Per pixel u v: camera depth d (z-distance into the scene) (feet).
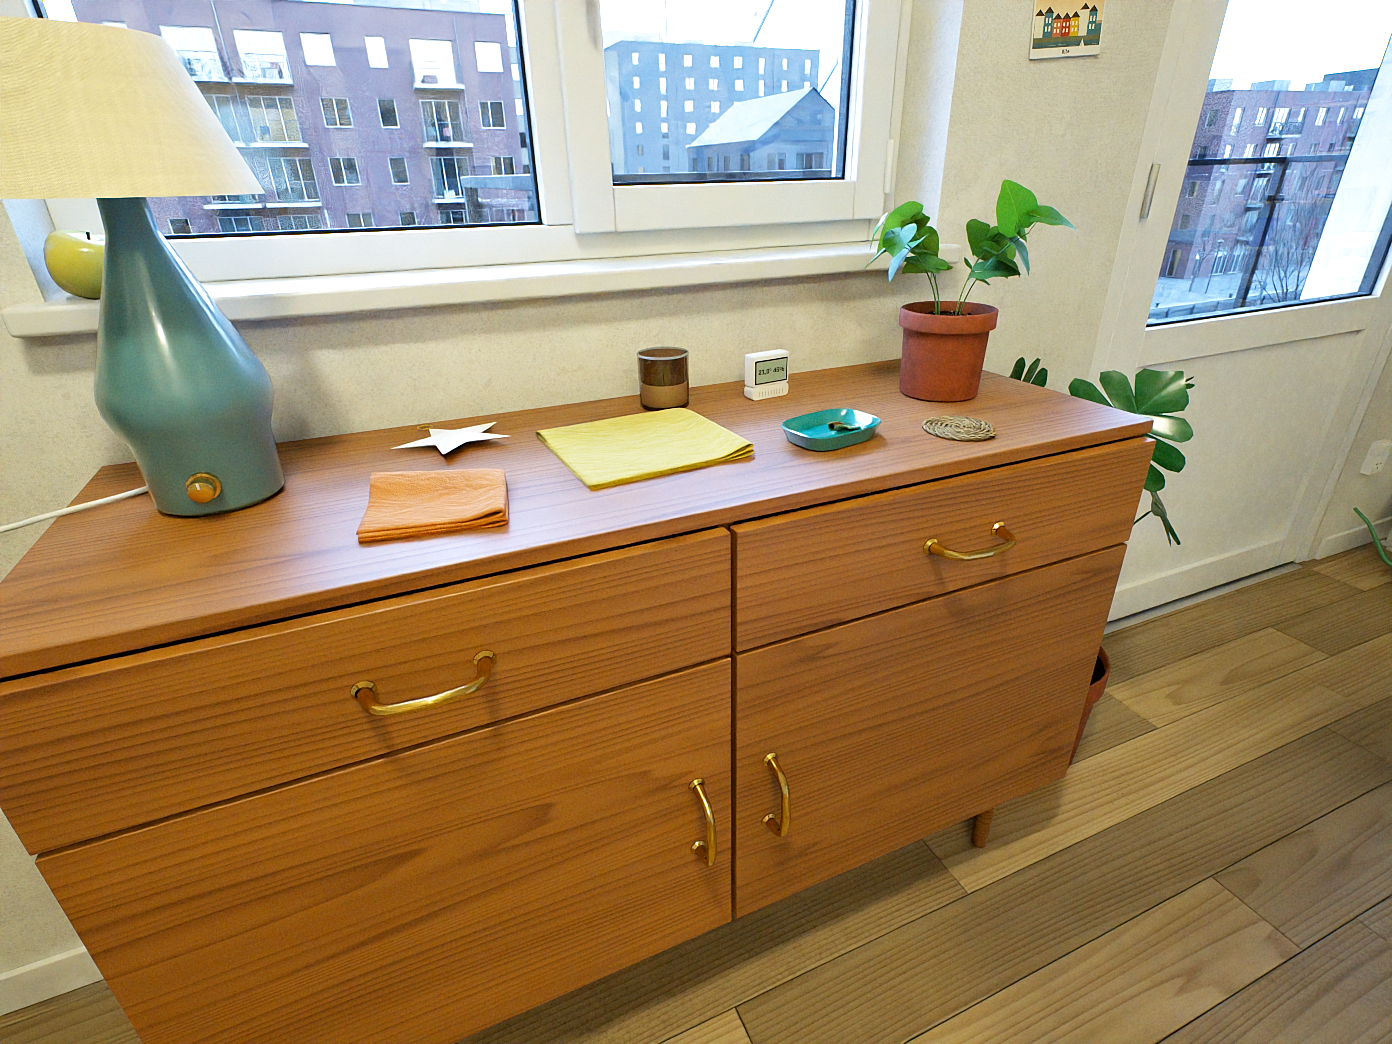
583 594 2.163
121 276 2.053
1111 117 4.100
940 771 3.321
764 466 2.622
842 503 2.490
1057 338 4.610
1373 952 3.642
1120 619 6.275
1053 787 4.617
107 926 1.968
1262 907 3.862
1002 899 3.920
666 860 2.792
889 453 2.716
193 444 2.193
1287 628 6.141
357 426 3.127
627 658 2.326
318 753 2.017
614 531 2.174
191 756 1.876
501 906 2.533
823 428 2.936
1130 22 3.904
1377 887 3.962
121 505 2.415
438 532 2.169
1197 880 4.009
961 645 3.012
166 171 1.858
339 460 2.765
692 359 3.641
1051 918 3.819
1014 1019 3.375
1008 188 2.870
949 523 2.689
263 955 2.209
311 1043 2.426
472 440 2.829
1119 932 3.746
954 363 3.197
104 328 2.085
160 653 1.772
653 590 2.262
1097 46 3.861
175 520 2.299
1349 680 5.519
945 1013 3.402
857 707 2.897
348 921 2.289
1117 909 3.860
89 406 2.725
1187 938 3.713
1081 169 4.159
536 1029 3.373
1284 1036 3.301
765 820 2.923
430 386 3.183
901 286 3.976
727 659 2.510
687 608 2.345
